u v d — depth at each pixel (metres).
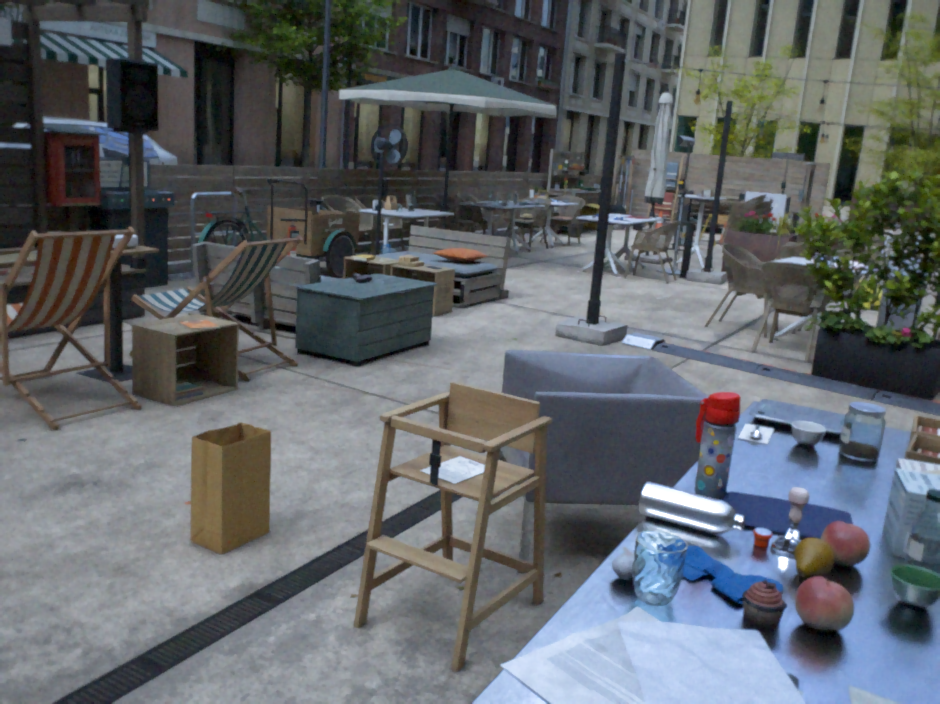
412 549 2.826
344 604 3.042
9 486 3.783
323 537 3.535
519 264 12.333
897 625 1.374
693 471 1.988
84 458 4.155
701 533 1.659
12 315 5.081
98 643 2.707
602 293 10.325
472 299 8.842
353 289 6.350
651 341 7.509
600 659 1.211
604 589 1.416
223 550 3.332
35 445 4.269
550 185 17.235
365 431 4.845
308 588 3.130
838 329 6.812
